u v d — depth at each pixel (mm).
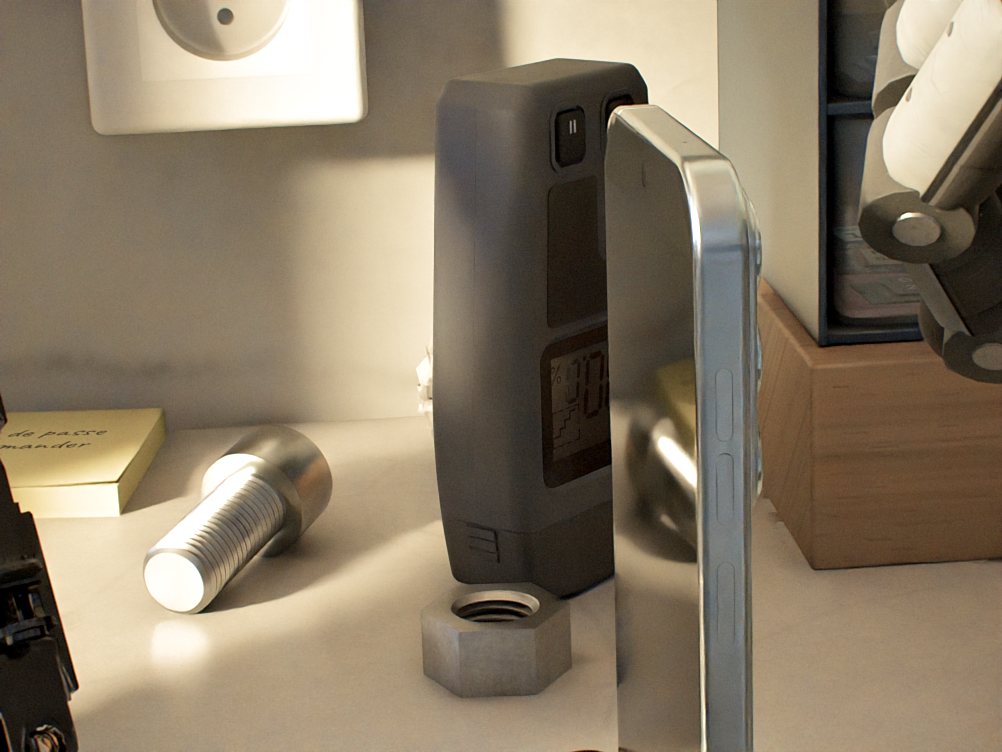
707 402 338
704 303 334
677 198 341
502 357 570
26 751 353
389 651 571
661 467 367
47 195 739
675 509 359
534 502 578
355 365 762
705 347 336
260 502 621
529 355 569
